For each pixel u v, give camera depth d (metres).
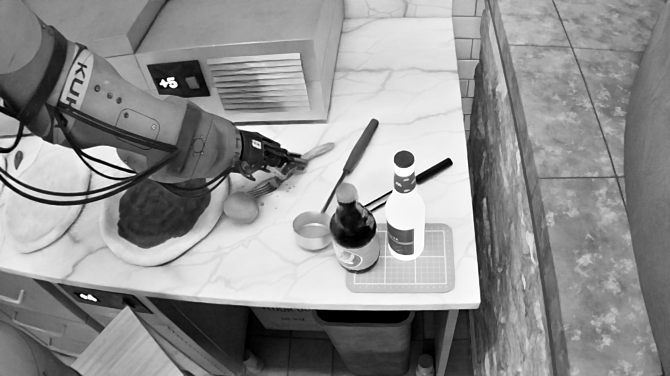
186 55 0.831
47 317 1.012
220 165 0.721
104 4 0.856
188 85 0.886
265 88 0.906
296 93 0.920
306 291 0.775
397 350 1.271
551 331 0.600
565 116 0.754
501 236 1.042
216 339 1.216
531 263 0.789
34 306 0.952
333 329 1.122
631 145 0.671
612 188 0.668
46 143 0.965
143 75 0.859
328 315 1.247
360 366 1.421
